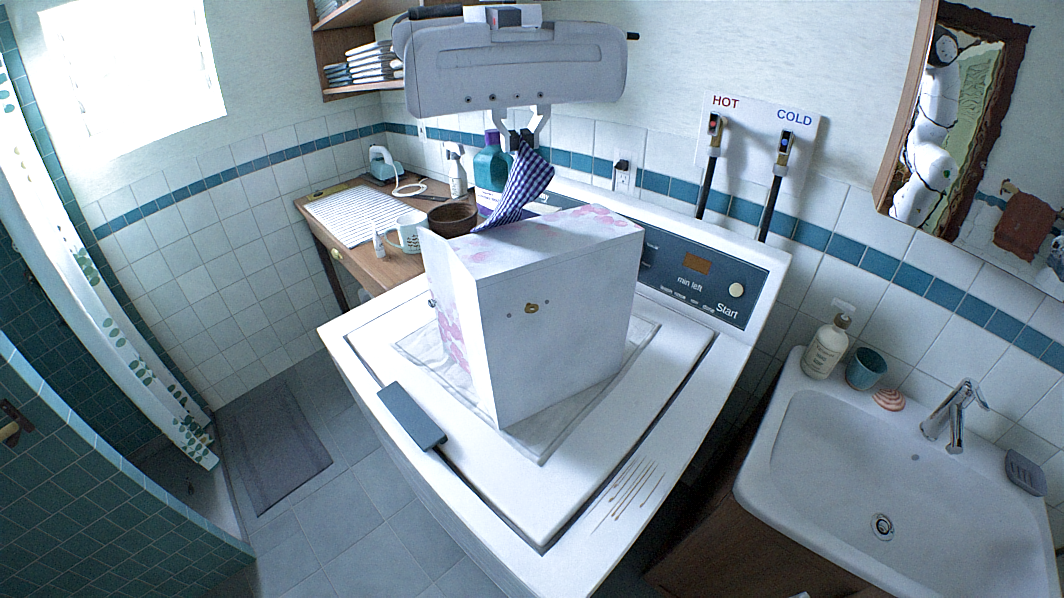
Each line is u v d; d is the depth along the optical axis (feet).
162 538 2.040
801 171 1.870
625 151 2.750
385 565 3.281
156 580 1.987
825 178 1.796
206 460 3.616
